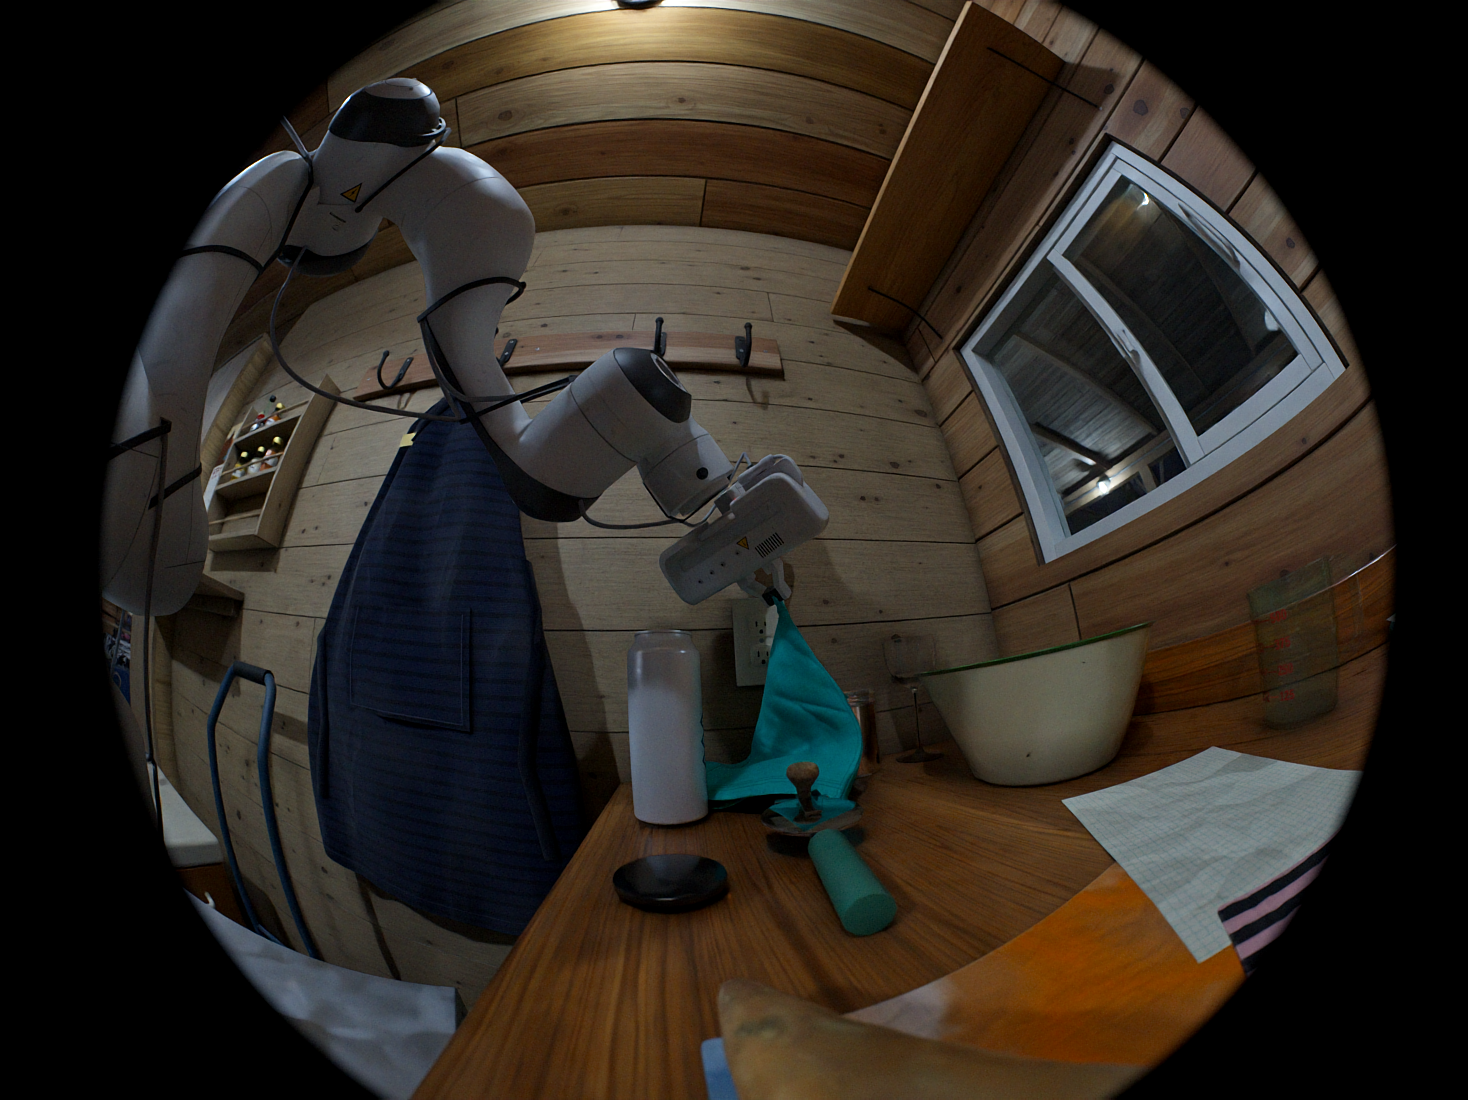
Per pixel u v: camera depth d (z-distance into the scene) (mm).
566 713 457
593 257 786
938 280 666
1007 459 585
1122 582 361
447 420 250
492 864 325
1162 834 82
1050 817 167
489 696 380
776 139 632
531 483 284
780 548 386
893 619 583
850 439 689
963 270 580
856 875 131
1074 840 127
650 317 719
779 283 846
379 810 284
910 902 127
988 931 86
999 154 332
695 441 370
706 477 368
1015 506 564
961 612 612
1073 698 208
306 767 305
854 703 425
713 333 701
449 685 374
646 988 79
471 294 212
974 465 665
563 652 482
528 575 440
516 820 346
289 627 371
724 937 117
